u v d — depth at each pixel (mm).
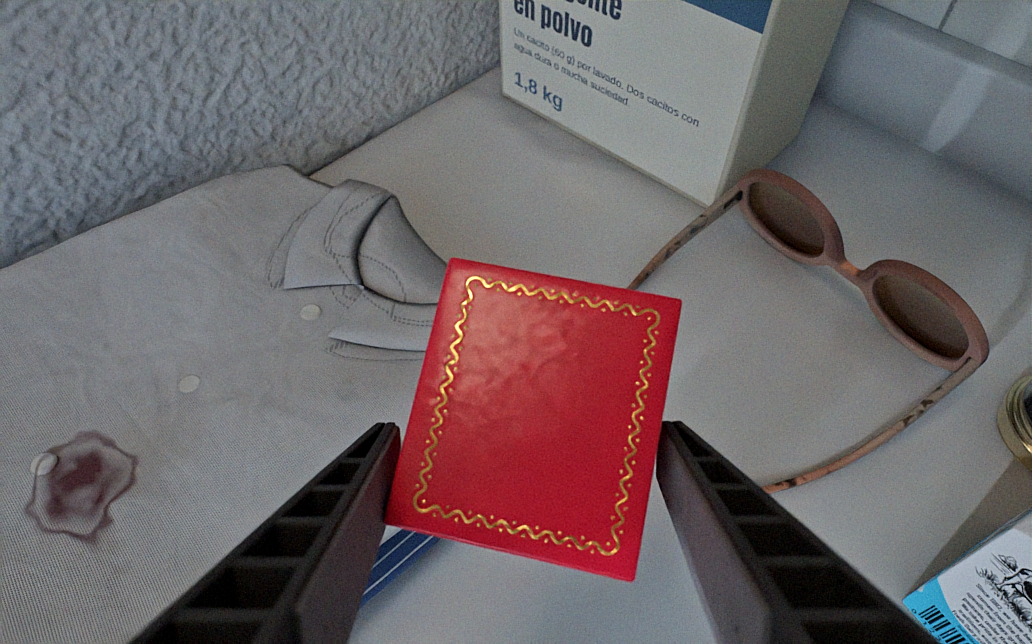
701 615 288
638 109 411
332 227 352
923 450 330
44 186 341
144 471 269
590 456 136
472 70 505
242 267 329
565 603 292
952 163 444
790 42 354
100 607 233
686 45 362
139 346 307
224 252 331
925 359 355
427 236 413
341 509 114
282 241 344
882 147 453
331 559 102
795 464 326
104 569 243
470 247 408
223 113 386
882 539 305
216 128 388
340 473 135
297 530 111
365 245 351
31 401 288
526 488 136
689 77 372
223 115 386
